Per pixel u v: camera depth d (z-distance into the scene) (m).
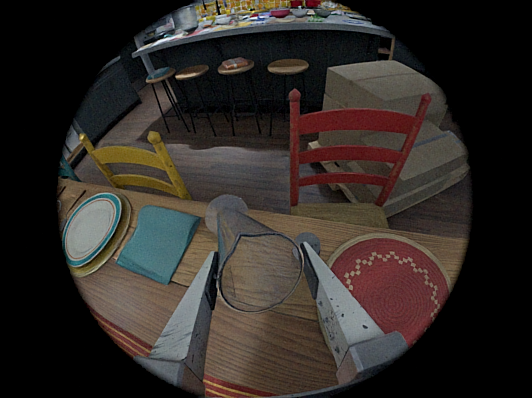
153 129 2.297
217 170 1.664
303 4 2.670
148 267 0.397
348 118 0.536
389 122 0.521
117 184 0.709
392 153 0.585
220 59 1.763
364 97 0.882
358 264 0.353
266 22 1.275
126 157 0.583
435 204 1.204
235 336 0.308
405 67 1.041
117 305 0.353
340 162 1.311
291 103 0.502
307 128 0.564
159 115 2.528
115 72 2.311
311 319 0.312
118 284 0.382
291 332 0.303
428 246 0.355
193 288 0.090
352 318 0.068
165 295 0.362
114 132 2.458
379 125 0.537
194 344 0.067
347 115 0.528
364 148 0.597
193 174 1.670
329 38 1.403
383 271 0.337
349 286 0.332
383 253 0.358
